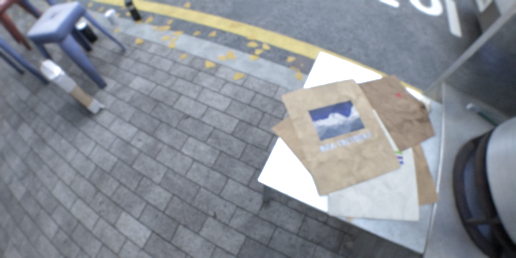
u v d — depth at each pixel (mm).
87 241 840
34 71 1135
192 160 1009
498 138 334
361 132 482
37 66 1365
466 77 500
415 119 491
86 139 1068
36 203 908
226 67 1247
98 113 1139
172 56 1304
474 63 454
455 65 508
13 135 1094
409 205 408
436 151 461
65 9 905
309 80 554
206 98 1156
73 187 951
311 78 556
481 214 388
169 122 1099
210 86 1190
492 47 392
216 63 1263
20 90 1265
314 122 498
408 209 405
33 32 839
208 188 952
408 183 429
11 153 1037
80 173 983
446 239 374
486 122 493
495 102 497
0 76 1361
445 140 473
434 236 379
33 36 845
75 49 965
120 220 887
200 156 1017
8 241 810
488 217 321
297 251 831
